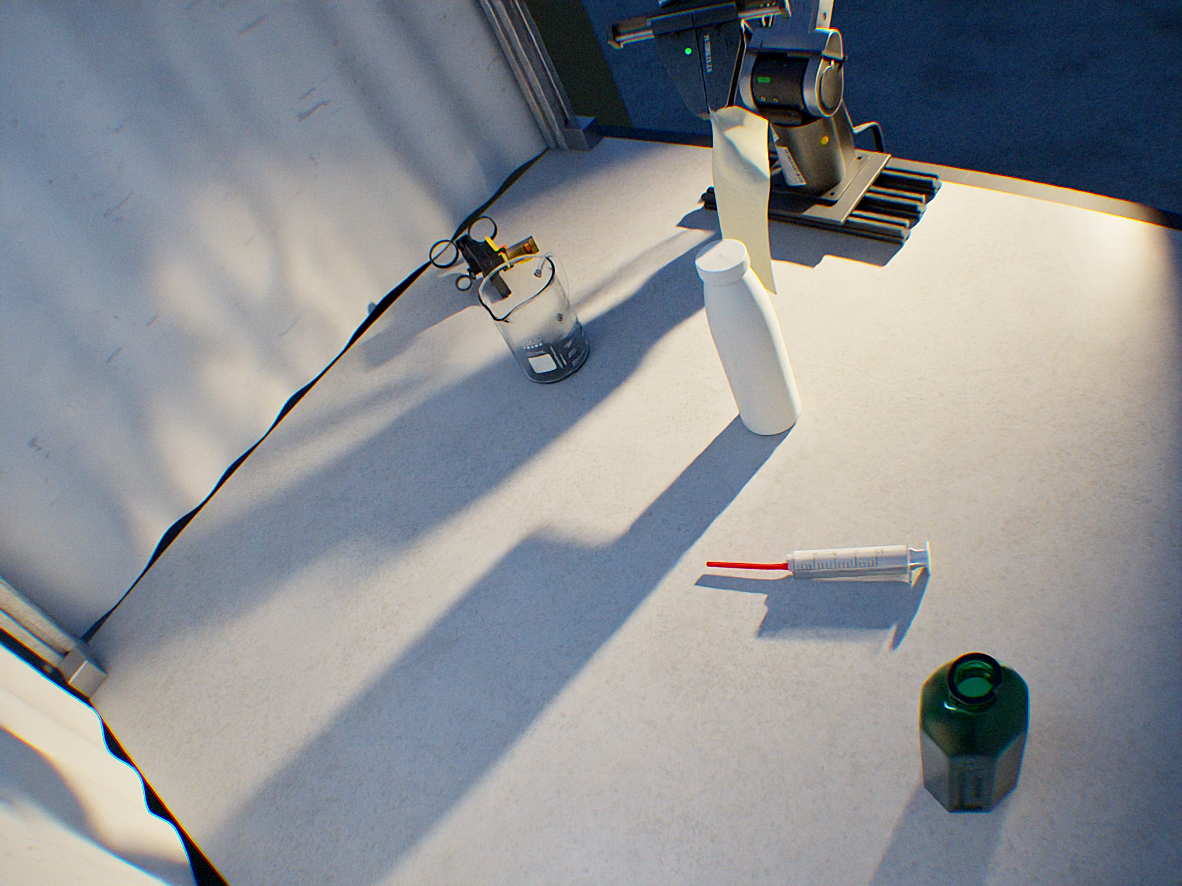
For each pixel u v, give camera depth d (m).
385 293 1.184
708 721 0.652
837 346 0.842
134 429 0.956
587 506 0.828
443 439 0.958
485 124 1.216
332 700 0.787
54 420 0.892
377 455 0.981
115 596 0.983
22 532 0.877
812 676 0.645
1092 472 0.657
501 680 0.740
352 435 1.020
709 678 0.674
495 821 0.658
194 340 0.982
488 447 0.925
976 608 0.628
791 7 0.860
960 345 0.788
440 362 1.047
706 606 0.716
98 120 0.820
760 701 0.647
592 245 1.088
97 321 0.894
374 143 1.079
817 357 0.843
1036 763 0.539
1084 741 0.533
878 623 0.651
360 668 0.800
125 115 0.837
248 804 0.743
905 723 0.595
